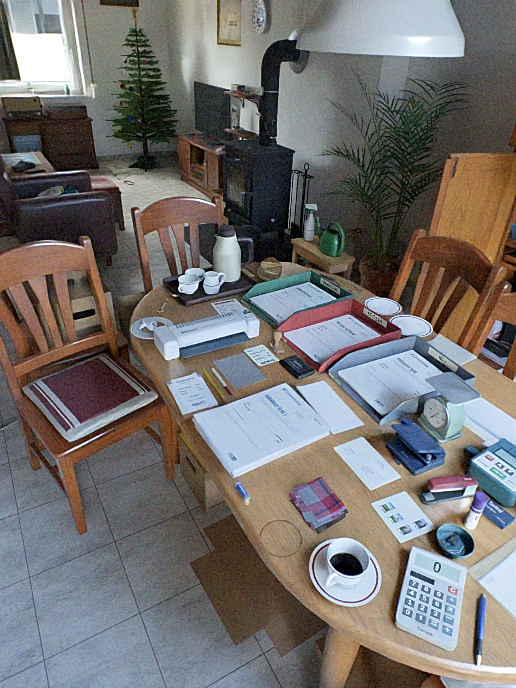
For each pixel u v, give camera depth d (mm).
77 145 6313
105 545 1822
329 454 1215
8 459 2164
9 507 1951
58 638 1542
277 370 1509
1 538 1833
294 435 1227
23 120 5977
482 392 1448
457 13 2883
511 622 879
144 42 5875
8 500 1979
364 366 1508
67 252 1844
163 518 1930
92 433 1684
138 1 6189
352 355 1501
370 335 1686
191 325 1583
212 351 1586
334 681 1175
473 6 2788
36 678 1446
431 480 1082
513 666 818
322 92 3747
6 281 1726
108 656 1502
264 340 1652
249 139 4328
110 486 2055
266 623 1598
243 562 1778
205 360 1542
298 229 4235
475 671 813
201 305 1847
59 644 1527
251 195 4027
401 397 1385
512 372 1653
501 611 895
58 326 2012
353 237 3552
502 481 1091
